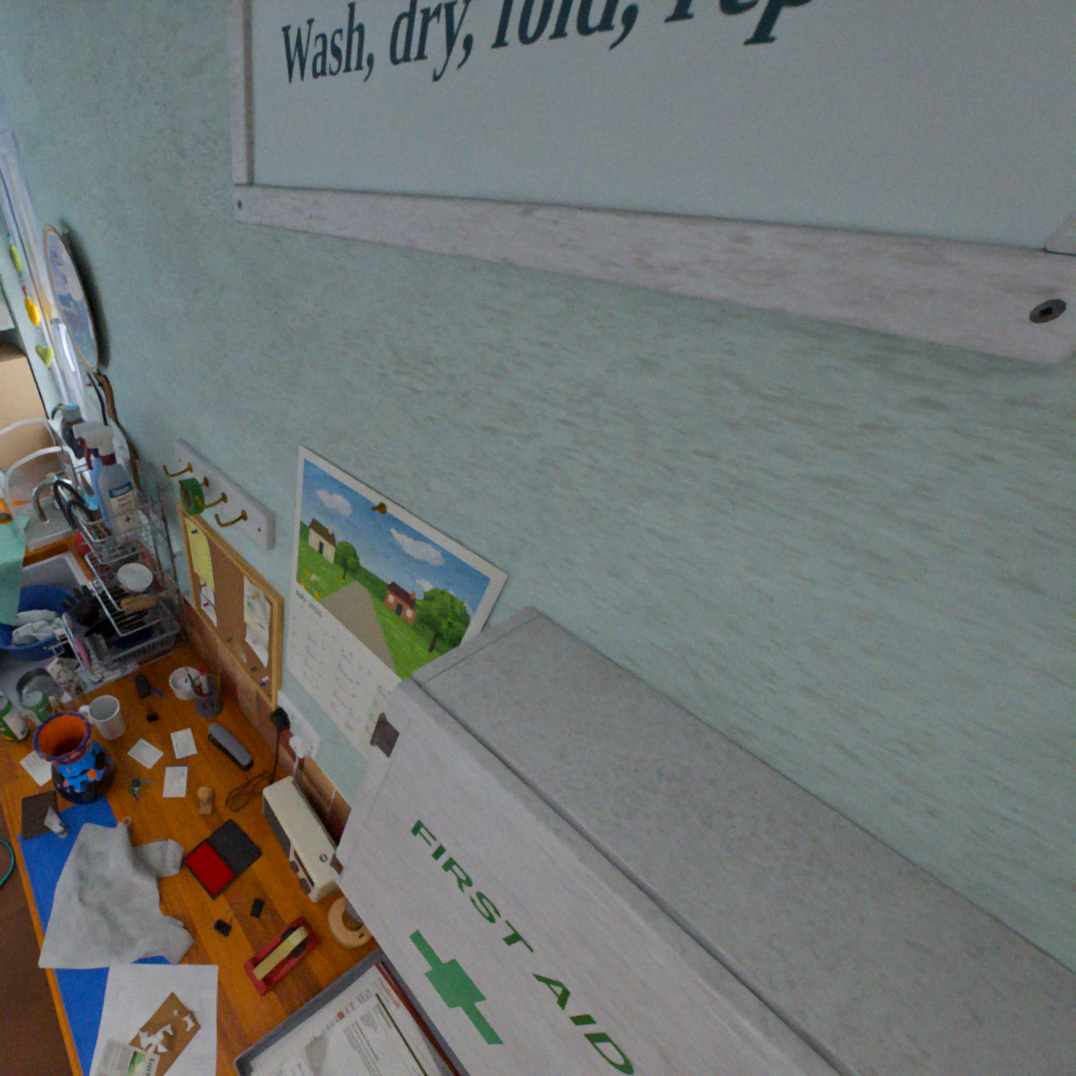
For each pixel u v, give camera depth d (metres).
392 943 0.568
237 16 0.366
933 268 0.161
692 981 0.218
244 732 1.241
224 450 0.739
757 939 0.222
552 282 0.276
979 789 0.210
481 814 0.308
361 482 0.495
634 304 0.248
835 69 0.164
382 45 0.292
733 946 0.220
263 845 1.043
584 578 0.333
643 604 0.306
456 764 0.310
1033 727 0.190
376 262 0.371
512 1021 0.387
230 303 0.563
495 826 0.301
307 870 0.887
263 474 0.665
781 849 0.248
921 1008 0.200
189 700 1.319
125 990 0.874
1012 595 0.182
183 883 0.998
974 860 0.220
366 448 0.468
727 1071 0.221
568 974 0.297
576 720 0.308
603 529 0.308
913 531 0.198
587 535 0.319
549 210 0.250
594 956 0.270
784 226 0.186
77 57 0.627
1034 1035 0.192
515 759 0.291
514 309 0.300
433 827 0.369
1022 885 0.210
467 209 0.284
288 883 0.988
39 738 0.988
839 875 0.238
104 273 0.860
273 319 0.508
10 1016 1.599
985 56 0.141
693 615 0.284
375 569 0.530
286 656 0.867
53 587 1.871
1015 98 0.139
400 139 0.308
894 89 0.156
